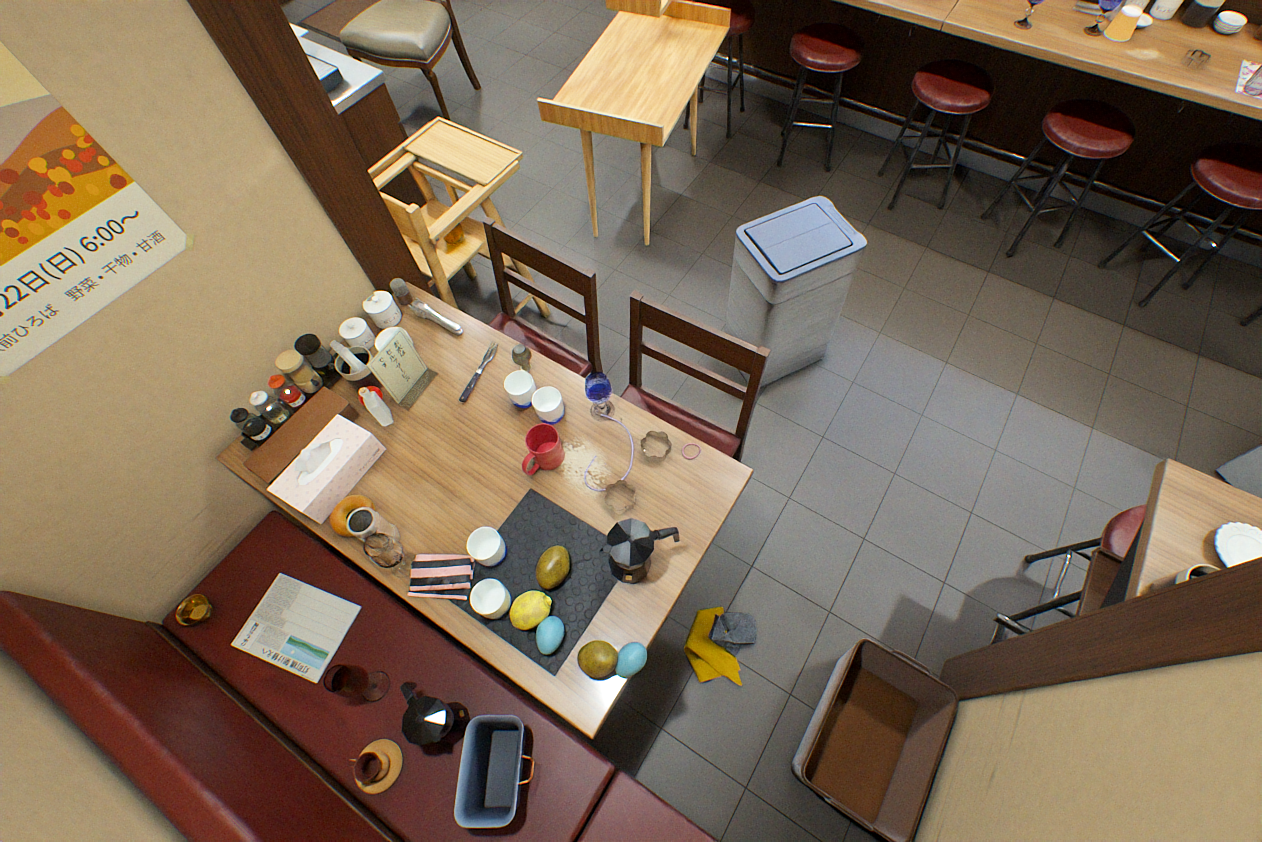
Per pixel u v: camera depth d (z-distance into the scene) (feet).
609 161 10.305
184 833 3.311
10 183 3.193
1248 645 2.702
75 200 3.454
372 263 5.434
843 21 9.432
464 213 6.306
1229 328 8.335
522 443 4.953
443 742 4.594
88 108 3.325
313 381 5.033
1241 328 8.331
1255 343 8.201
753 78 11.009
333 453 4.634
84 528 4.354
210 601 5.292
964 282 8.828
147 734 3.564
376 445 4.819
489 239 6.035
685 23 8.590
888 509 7.098
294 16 12.847
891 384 7.964
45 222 3.386
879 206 9.653
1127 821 2.906
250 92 3.936
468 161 6.678
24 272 3.408
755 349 5.085
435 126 7.004
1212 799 2.532
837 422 7.692
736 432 6.004
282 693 4.910
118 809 3.259
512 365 5.343
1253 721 2.534
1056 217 9.472
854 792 5.675
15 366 3.571
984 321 8.464
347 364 5.145
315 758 4.682
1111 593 4.262
